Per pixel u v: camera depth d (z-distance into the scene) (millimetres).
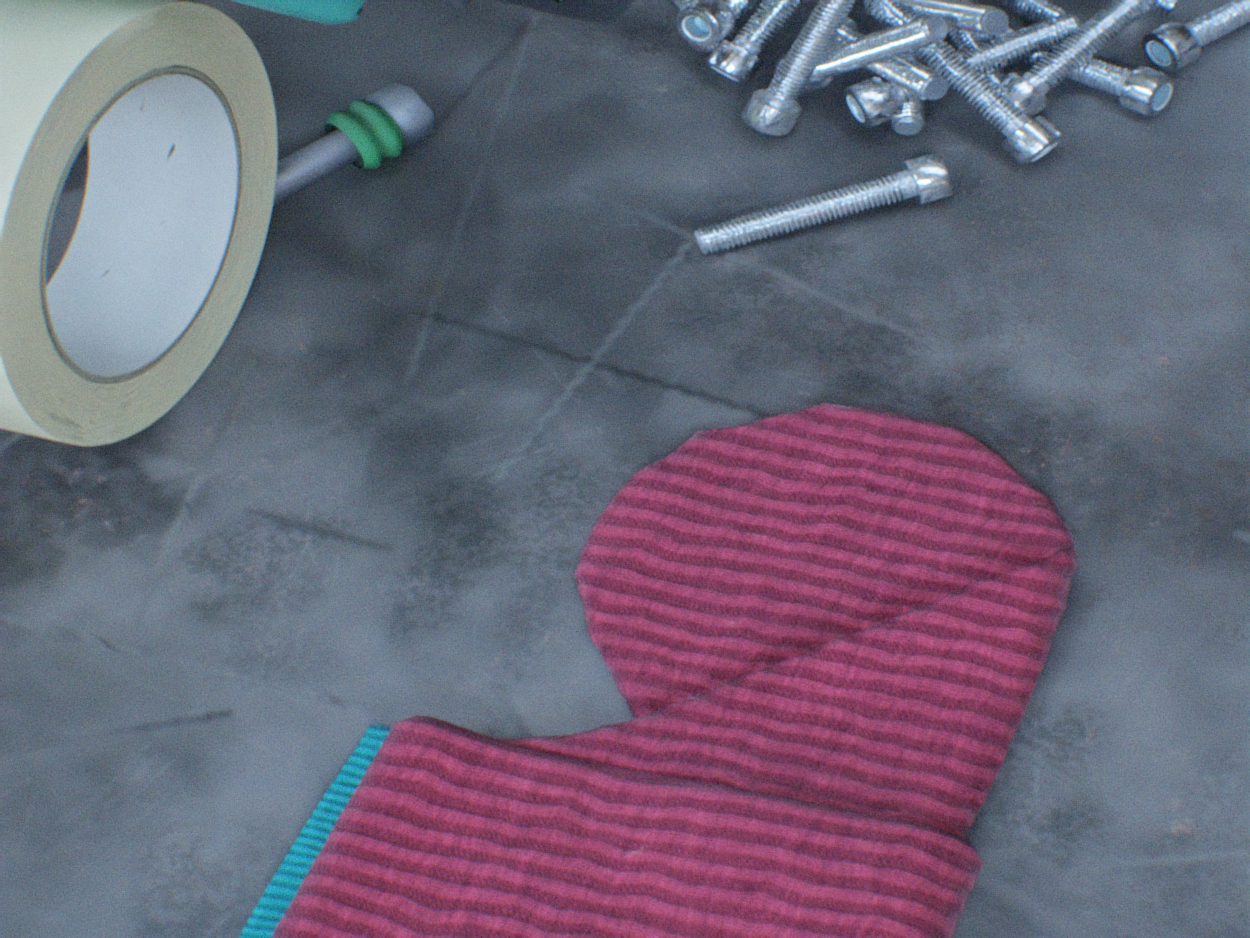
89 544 626
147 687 598
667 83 708
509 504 622
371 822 549
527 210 683
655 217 677
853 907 523
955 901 529
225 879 563
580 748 565
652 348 649
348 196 692
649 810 548
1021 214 666
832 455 616
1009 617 574
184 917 558
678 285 661
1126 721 567
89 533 628
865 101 674
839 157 684
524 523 618
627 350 649
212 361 660
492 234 679
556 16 730
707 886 534
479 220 682
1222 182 666
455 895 540
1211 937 531
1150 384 626
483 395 644
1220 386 624
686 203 679
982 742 558
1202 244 653
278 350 660
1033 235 661
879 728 562
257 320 667
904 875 527
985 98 671
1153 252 653
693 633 587
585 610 598
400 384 649
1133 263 651
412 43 729
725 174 684
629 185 685
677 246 670
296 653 600
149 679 599
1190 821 550
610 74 713
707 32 700
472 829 550
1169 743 563
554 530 616
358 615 605
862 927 520
